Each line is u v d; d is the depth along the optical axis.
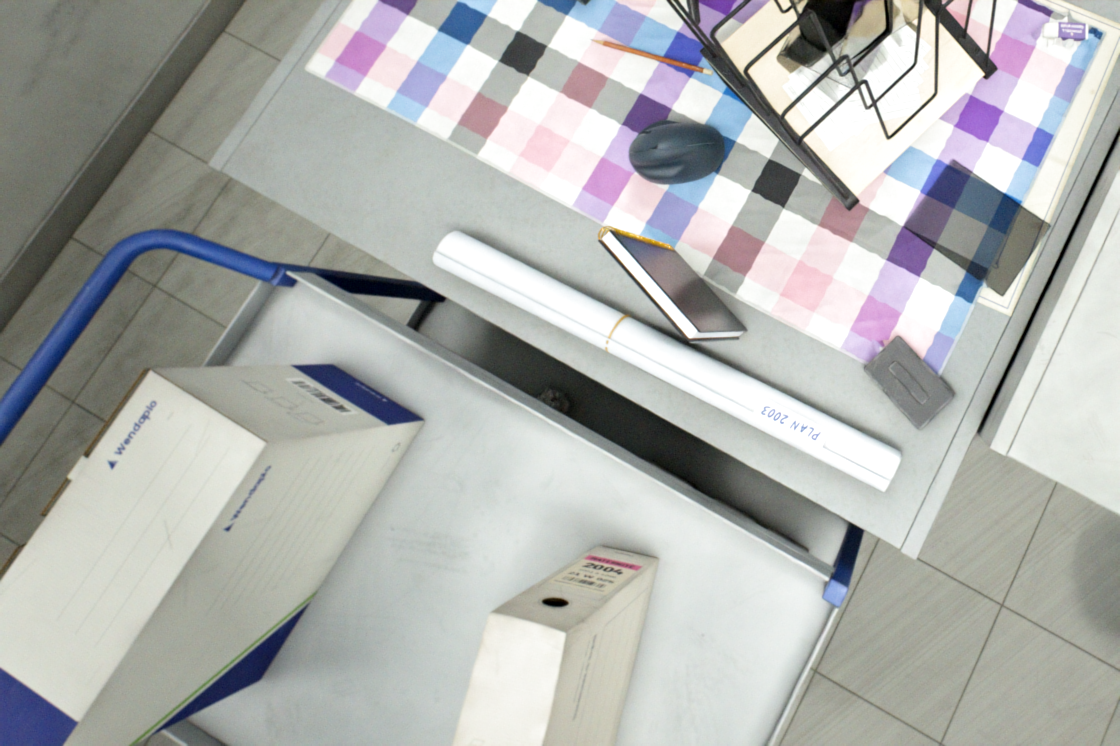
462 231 1.022
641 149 0.966
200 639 0.808
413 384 1.019
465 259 0.973
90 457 0.759
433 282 1.008
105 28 1.811
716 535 0.976
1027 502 1.785
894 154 1.010
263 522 0.812
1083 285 0.879
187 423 0.765
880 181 1.028
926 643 1.724
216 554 0.770
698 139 0.988
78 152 1.878
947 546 1.767
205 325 1.893
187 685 0.824
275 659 0.951
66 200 1.893
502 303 1.001
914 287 0.998
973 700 1.699
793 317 0.992
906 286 0.999
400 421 0.965
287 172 1.041
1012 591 1.745
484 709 0.706
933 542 1.769
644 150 0.963
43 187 1.843
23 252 1.858
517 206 1.028
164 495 0.751
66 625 0.728
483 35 1.079
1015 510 1.781
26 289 1.901
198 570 0.757
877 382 0.952
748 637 0.950
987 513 1.781
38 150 1.799
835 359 0.981
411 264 1.013
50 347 0.900
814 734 1.689
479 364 1.361
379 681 0.945
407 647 0.952
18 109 1.728
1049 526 1.773
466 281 1.008
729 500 1.308
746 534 0.950
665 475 0.999
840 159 0.996
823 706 1.700
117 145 1.943
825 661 1.719
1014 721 1.689
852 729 1.690
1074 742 1.679
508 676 0.712
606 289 1.003
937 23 0.777
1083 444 0.842
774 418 0.925
